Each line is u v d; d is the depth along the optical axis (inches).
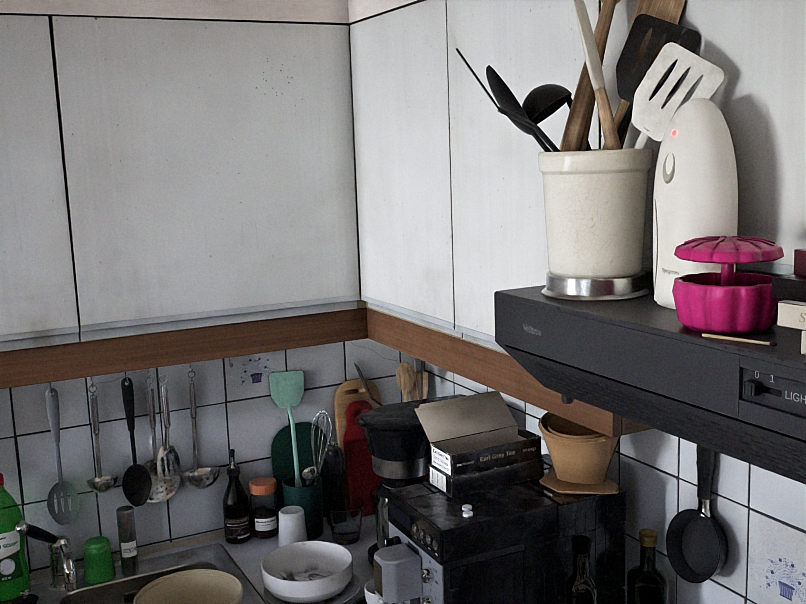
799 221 36.71
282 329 74.84
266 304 72.94
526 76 52.25
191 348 71.59
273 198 72.03
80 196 65.47
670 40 40.43
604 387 39.02
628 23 44.30
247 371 86.29
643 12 41.77
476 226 58.88
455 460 60.72
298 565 77.31
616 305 39.58
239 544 85.17
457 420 65.10
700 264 37.03
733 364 31.31
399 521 61.45
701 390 32.79
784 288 30.43
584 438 60.06
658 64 39.61
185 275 69.67
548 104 42.71
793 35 36.03
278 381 87.60
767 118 37.57
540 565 59.69
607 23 42.71
